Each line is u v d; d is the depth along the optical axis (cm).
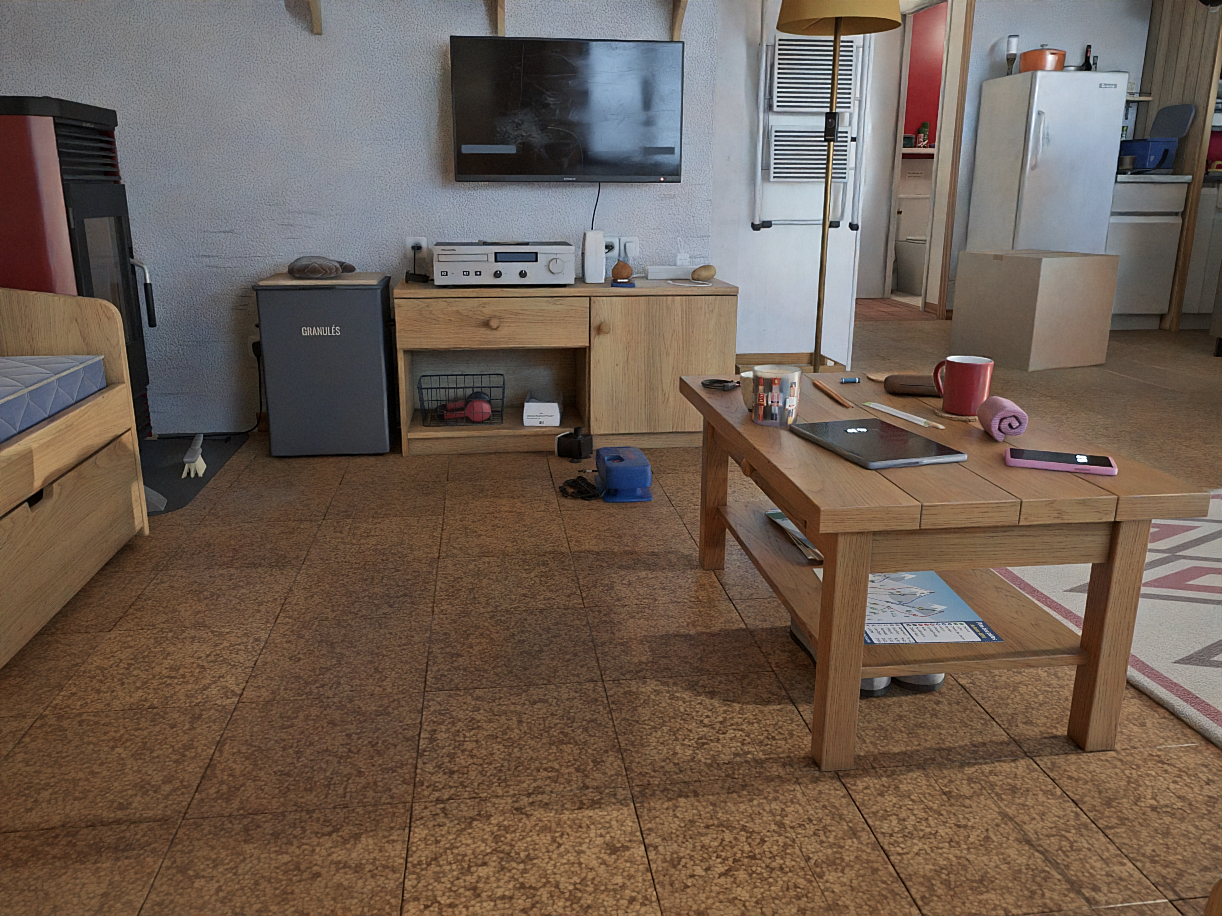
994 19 573.9
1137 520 134.1
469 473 282.3
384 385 293.2
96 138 264.8
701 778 136.8
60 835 124.1
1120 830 126.1
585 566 213.2
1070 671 167.7
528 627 183.5
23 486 170.3
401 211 316.0
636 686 161.9
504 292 287.7
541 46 295.5
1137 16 584.4
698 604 194.0
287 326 284.6
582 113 302.2
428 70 305.8
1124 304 570.5
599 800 131.8
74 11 288.8
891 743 145.6
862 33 311.6
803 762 140.8
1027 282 439.5
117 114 297.6
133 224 306.5
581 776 137.1
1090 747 143.3
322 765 139.4
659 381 301.1
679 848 122.3
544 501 257.4
